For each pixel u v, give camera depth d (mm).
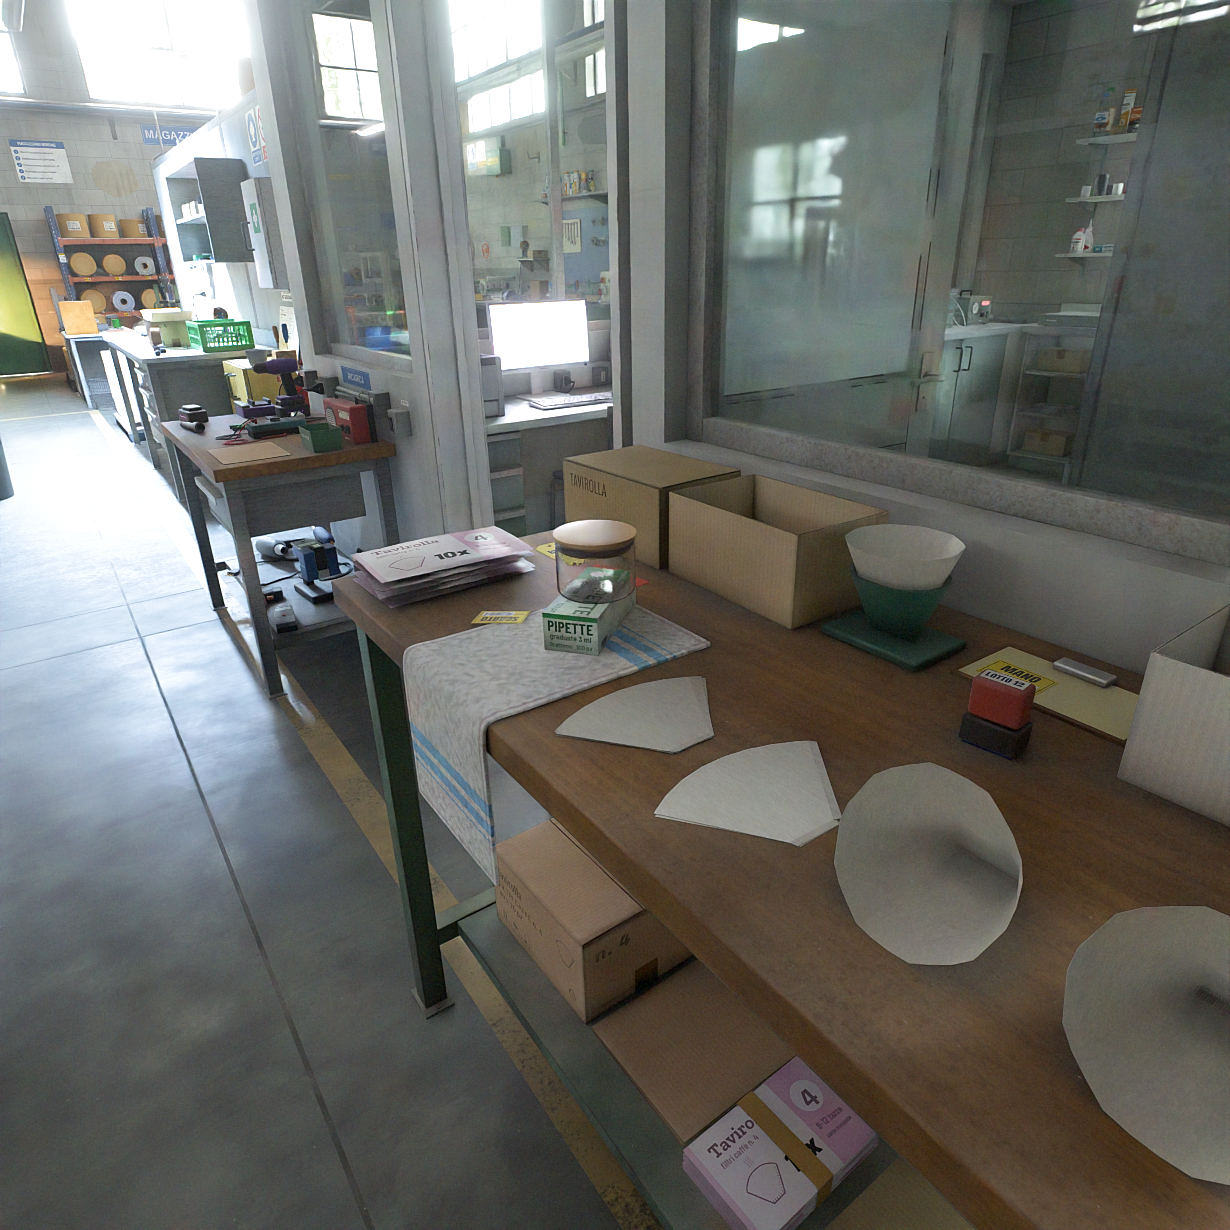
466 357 2351
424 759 1020
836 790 718
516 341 3504
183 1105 1385
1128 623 913
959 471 1099
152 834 2055
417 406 2471
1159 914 453
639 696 876
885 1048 484
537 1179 1261
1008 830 522
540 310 3532
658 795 717
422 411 2448
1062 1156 424
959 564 1071
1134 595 900
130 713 2621
